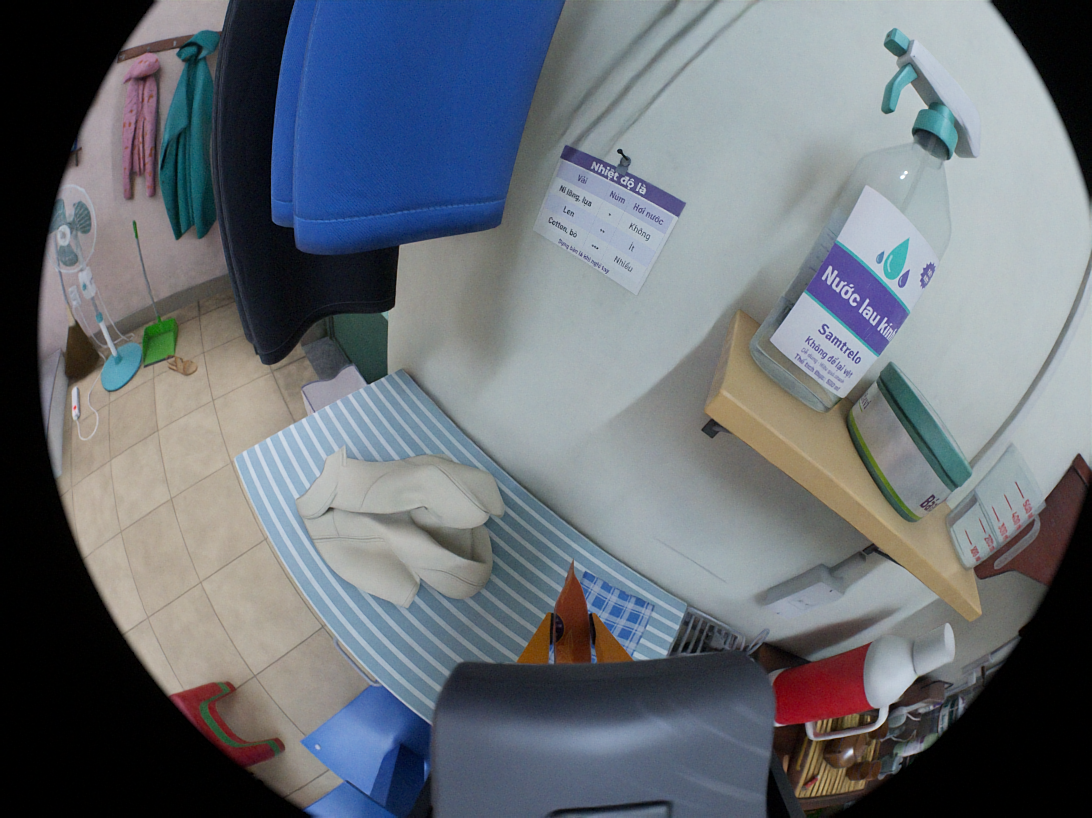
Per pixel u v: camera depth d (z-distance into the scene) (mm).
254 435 935
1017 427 101
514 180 379
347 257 256
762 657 371
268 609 494
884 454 146
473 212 142
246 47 64
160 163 456
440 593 359
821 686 205
